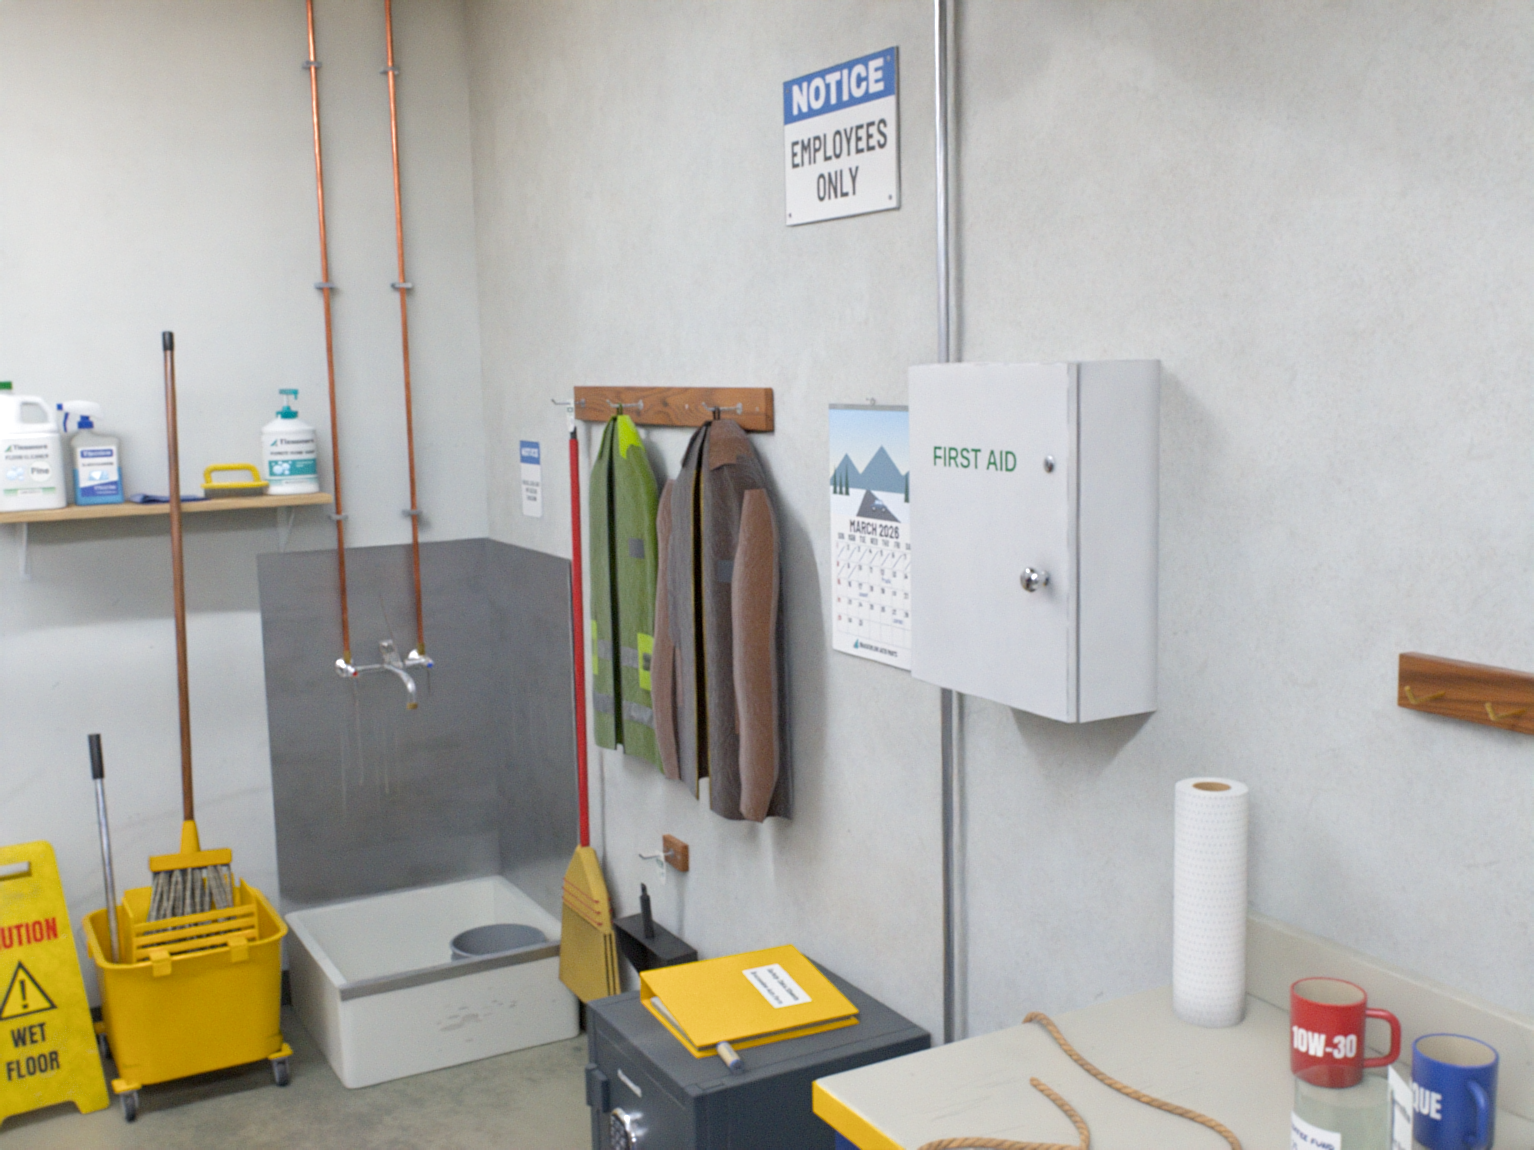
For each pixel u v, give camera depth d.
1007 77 2.291
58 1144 3.566
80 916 4.042
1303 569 1.884
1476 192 1.641
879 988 2.811
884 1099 1.729
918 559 2.323
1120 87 2.089
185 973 3.670
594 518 3.531
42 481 3.732
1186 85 1.985
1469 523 1.681
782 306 2.911
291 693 4.232
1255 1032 1.877
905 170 2.533
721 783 3.028
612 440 3.496
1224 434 1.978
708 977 2.802
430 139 4.264
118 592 4.006
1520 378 1.615
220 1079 3.875
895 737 2.697
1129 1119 1.671
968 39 2.363
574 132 3.687
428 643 4.397
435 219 4.293
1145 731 2.149
